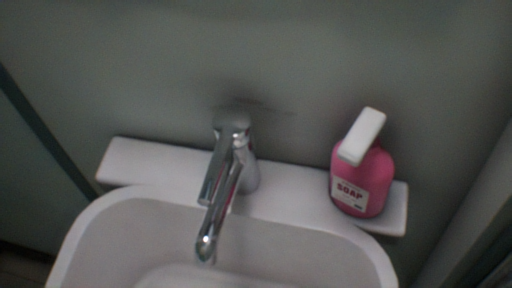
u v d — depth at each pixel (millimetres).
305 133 512
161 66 473
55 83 546
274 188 547
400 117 452
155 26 426
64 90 554
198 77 475
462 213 541
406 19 353
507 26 331
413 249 698
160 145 594
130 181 569
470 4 325
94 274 554
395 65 396
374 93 432
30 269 1410
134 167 579
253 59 433
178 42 437
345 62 408
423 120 447
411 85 411
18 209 1030
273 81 453
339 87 437
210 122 538
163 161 580
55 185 833
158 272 631
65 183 811
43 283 1381
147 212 571
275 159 572
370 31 372
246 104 494
